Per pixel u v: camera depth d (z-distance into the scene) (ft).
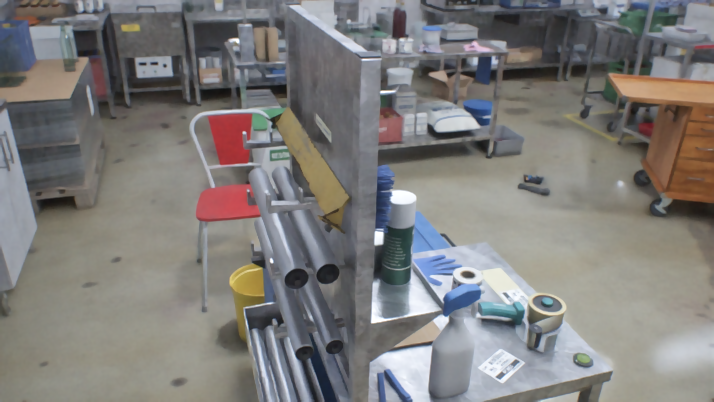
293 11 4.335
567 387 4.477
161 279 10.121
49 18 17.550
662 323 9.291
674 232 12.032
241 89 12.744
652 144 13.563
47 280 10.025
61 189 12.382
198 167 14.601
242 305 8.272
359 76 2.897
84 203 12.419
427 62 22.511
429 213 12.584
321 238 3.862
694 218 12.622
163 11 17.927
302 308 5.793
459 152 15.898
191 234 11.556
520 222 12.294
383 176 3.431
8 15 17.983
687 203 13.291
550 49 25.014
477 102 17.132
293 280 3.546
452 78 21.191
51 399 7.593
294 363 5.291
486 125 16.856
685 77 14.726
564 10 21.734
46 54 14.683
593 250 11.308
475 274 5.391
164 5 19.076
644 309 9.618
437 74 21.129
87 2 18.252
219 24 20.502
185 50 18.628
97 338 8.693
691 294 10.034
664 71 15.321
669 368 8.356
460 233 11.812
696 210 12.976
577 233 11.911
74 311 9.266
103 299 9.567
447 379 4.173
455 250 6.154
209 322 9.085
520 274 10.492
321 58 3.875
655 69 15.590
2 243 8.725
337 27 20.002
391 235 3.827
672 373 8.264
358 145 3.057
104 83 18.091
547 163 15.307
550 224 12.240
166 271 10.350
